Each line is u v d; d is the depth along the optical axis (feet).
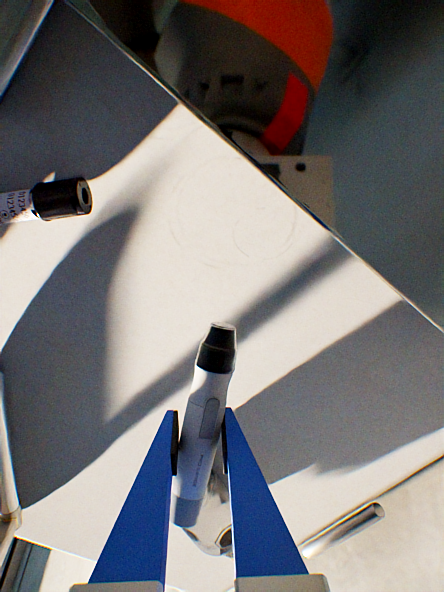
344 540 1.340
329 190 0.597
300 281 0.882
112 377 1.049
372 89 0.528
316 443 1.142
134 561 0.593
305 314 0.925
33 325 0.975
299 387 1.038
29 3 0.601
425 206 0.603
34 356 1.025
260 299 0.910
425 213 0.608
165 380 1.046
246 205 0.801
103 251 0.866
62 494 1.320
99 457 1.216
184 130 0.735
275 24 0.497
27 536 1.459
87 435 1.168
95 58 0.683
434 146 0.560
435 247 0.635
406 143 0.559
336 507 1.290
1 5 0.604
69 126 0.740
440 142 0.557
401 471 1.187
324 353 0.979
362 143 0.562
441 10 0.482
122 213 0.821
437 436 1.107
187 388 1.057
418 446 1.130
